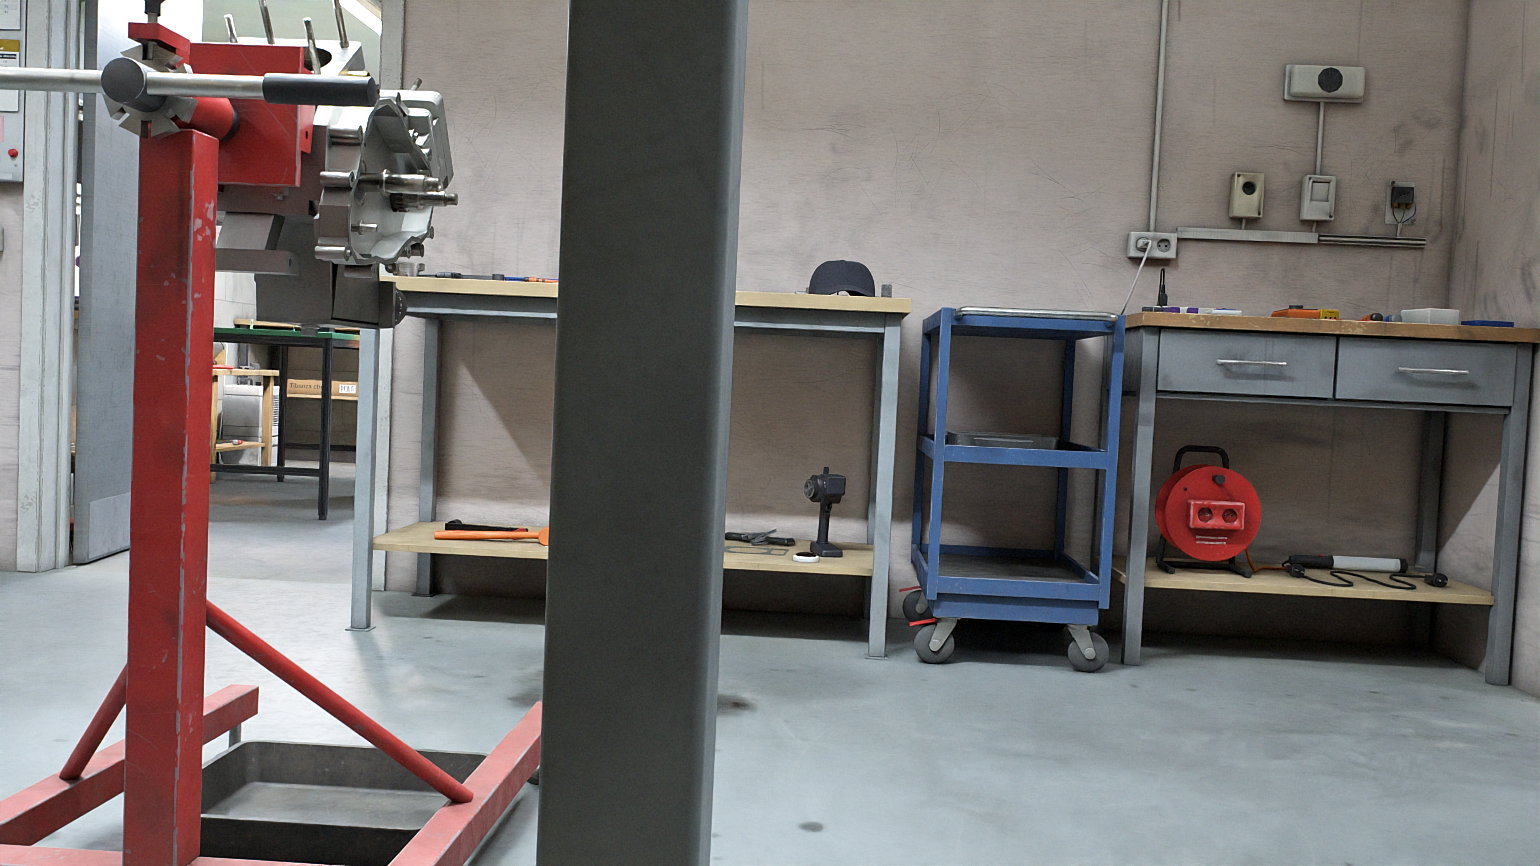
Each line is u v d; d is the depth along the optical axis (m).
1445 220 3.888
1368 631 3.950
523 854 1.927
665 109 0.285
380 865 1.828
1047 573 3.643
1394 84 3.877
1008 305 3.953
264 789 2.153
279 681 2.881
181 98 1.386
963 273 3.955
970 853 2.017
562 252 0.289
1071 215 3.933
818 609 4.019
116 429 4.484
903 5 3.927
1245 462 3.944
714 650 0.307
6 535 4.118
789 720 2.751
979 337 3.961
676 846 0.293
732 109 0.287
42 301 4.072
